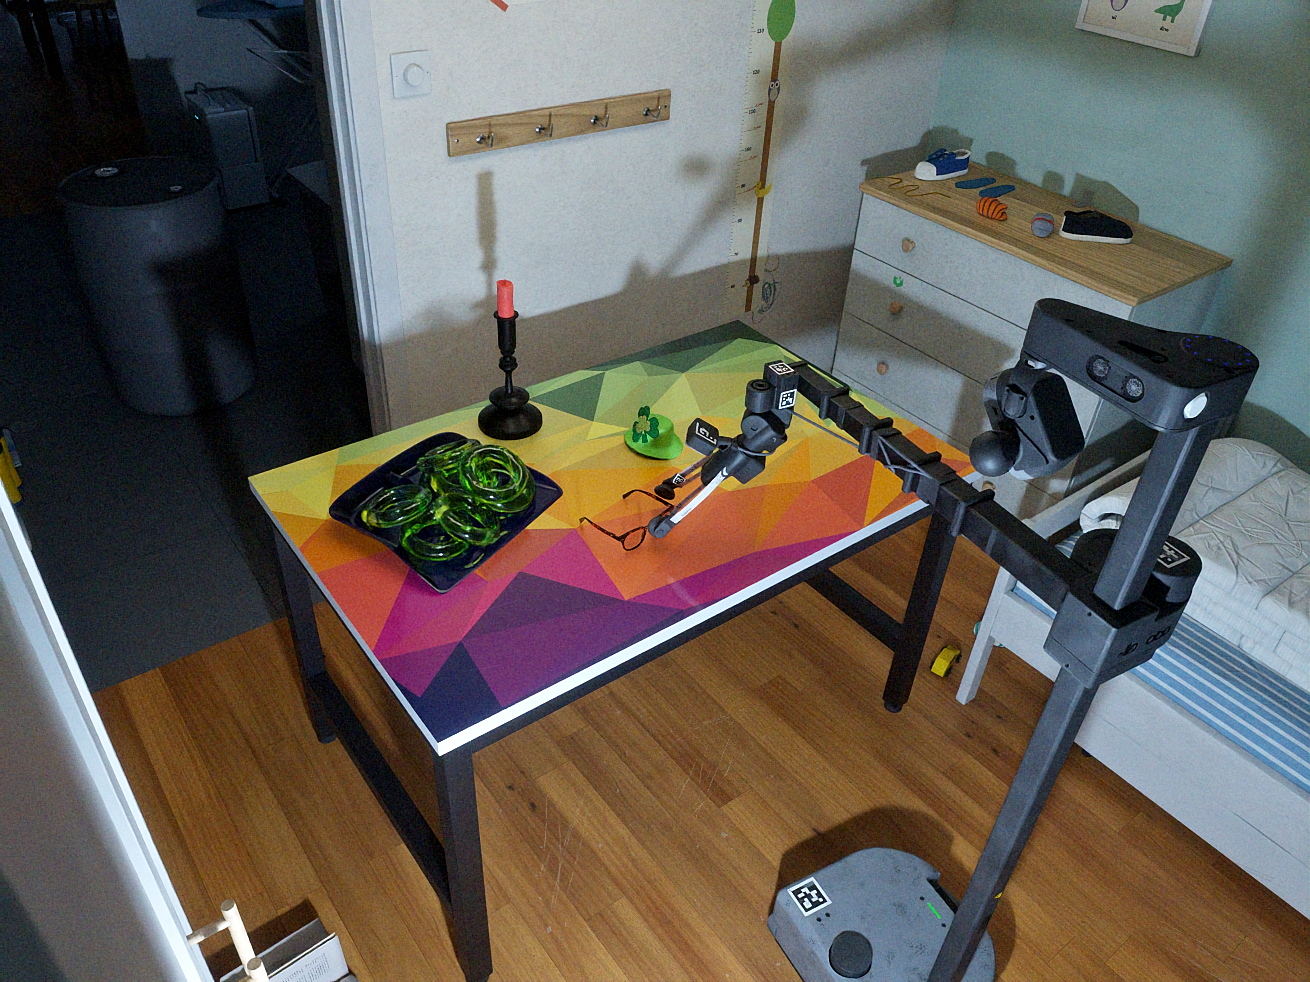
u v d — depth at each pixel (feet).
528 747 7.431
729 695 7.945
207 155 15.161
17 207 15.366
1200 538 6.763
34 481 9.743
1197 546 6.691
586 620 5.181
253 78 15.858
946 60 9.702
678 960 6.152
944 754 7.562
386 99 6.547
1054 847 6.933
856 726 7.747
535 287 8.082
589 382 7.146
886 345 9.613
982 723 7.828
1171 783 6.860
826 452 6.563
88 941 0.478
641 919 6.362
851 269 9.651
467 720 4.607
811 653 8.366
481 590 5.326
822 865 6.741
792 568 5.650
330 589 5.273
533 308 8.178
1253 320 8.188
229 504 9.603
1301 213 7.627
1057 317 3.181
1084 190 8.997
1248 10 7.448
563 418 6.743
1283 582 6.429
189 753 7.222
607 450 6.458
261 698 7.677
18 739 0.835
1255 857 6.503
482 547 5.595
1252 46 7.510
